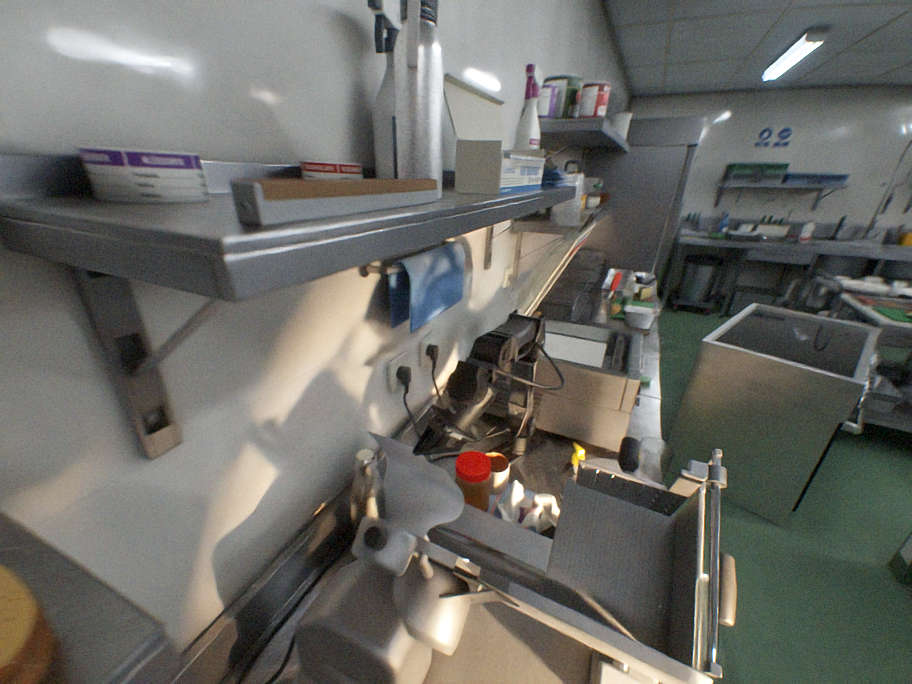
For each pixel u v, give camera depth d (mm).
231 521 633
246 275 246
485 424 1299
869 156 4521
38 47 343
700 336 4442
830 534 2063
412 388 1121
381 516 801
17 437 384
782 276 5182
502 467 1058
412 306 842
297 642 572
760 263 5262
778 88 4615
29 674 194
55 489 420
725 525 2074
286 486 729
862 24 2581
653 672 478
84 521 450
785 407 1928
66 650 215
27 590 217
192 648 609
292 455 725
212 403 556
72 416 419
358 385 868
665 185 2924
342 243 318
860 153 4541
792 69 3788
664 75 4055
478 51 1067
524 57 1389
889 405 2625
